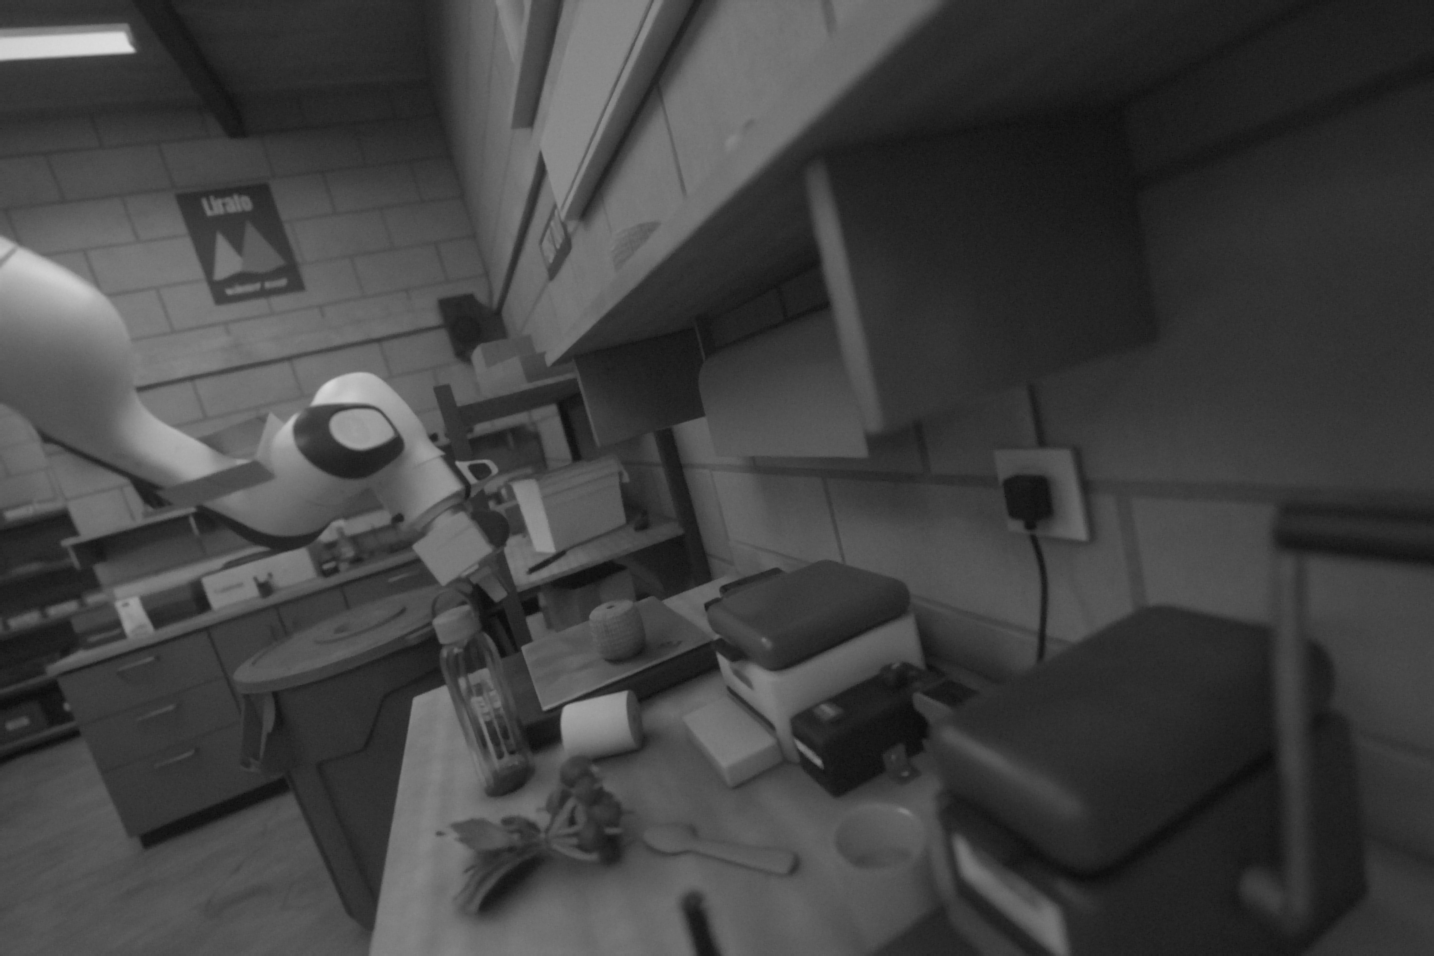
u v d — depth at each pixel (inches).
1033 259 16.06
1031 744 12.98
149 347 124.12
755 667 26.08
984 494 25.87
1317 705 13.63
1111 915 11.51
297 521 25.47
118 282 121.95
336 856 72.34
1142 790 11.76
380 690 68.36
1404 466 14.11
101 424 21.02
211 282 127.07
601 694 33.25
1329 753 13.86
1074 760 12.23
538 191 78.44
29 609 183.24
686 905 12.86
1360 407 14.48
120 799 105.46
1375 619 15.42
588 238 65.34
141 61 109.39
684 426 55.89
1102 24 10.99
